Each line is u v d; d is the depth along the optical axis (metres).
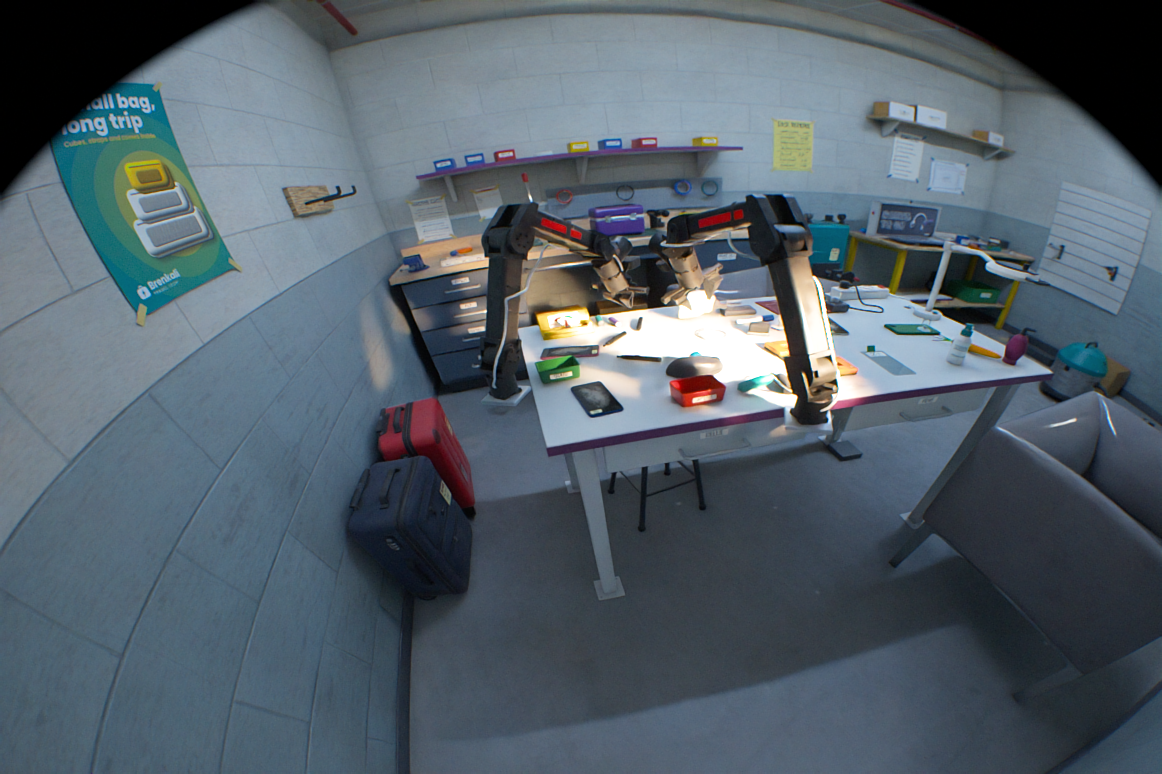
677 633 1.267
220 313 0.749
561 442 0.775
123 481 0.483
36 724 0.241
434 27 1.235
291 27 0.784
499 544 1.625
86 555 0.396
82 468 0.412
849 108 1.808
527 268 2.071
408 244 2.281
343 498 1.175
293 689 0.729
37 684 0.267
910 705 0.985
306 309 1.148
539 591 1.441
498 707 1.142
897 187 2.293
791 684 1.097
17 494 0.307
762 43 1.453
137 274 0.505
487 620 1.372
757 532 1.532
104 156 0.340
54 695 0.284
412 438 1.388
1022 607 0.860
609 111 1.818
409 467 1.243
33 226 0.266
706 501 1.682
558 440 0.781
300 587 0.868
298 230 1.121
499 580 1.494
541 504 1.771
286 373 0.999
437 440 1.405
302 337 1.107
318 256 1.261
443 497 1.326
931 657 1.077
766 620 1.261
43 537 0.336
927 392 0.821
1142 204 1.093
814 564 1.394
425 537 1.154
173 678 0.475
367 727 0.922
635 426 0.790
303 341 1.110
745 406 0.806
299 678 0.759
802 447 1.877
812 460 1.802
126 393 0.502
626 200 2.237
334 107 1.396
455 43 1.347
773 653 1.176
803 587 1.332
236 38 0.517
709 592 1.364
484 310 2.165
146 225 0.503
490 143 1.885
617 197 2.252
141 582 0.477
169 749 0.410
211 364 0.716
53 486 0.362
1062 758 0.733
